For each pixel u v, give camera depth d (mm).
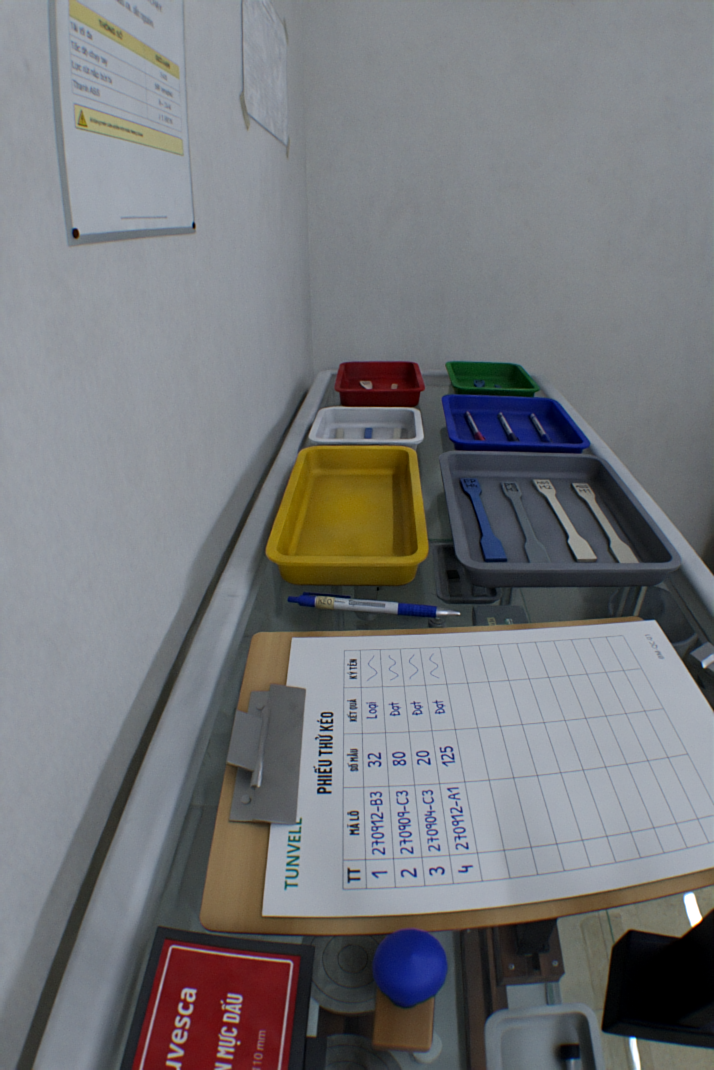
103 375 321
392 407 803
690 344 1162
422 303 1156
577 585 461
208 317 514
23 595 244
